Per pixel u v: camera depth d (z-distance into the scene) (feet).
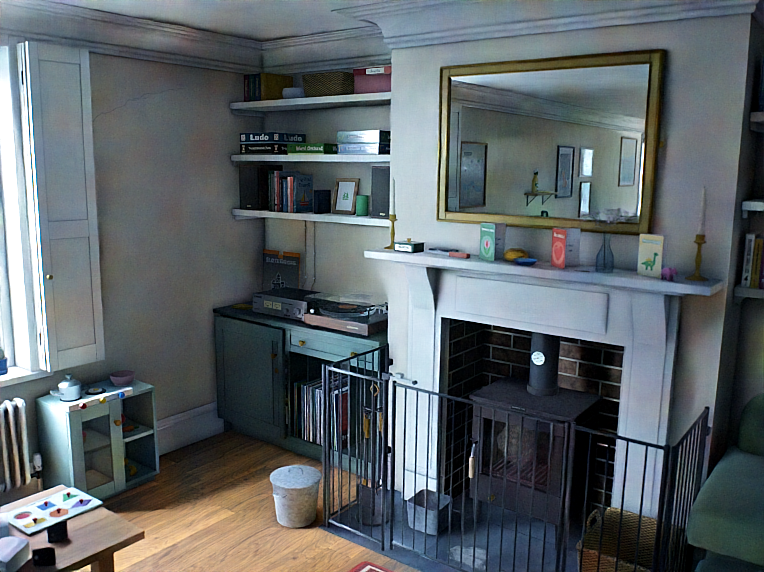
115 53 11.140
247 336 12.920
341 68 12.587
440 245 10.346
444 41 9.799
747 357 9.125
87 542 7.055
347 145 11.591
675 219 8.280
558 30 8.795
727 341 8.497
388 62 11.903
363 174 12.606
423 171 10.353
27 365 10.696
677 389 8.528
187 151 12.565
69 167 10.399
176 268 12.671
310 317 11.890
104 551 6.950
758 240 8.227
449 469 10.962
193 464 12.397
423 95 10.176
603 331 8.832
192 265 12.955
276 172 12.788
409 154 10.463
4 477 10.186
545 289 9.239
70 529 7.299
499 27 9.215
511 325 9.643
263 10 10.218
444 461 10.827
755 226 8.861
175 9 10.162
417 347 10.640
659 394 8.502
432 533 10.070
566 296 9.073
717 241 8.026
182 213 12.637
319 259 13.533
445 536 10.050
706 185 8.018
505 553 9.611
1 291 10.643
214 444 13.303
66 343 10.691
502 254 9.602
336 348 11.728
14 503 7.828
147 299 12.244
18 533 7.188
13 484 10.286
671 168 8.229
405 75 10.318
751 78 7.902
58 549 6.909
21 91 9.935
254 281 14.273
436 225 10.342
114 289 11.691
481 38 9.456
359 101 11.493
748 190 8.518
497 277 9.676
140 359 12.266
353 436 12.345
